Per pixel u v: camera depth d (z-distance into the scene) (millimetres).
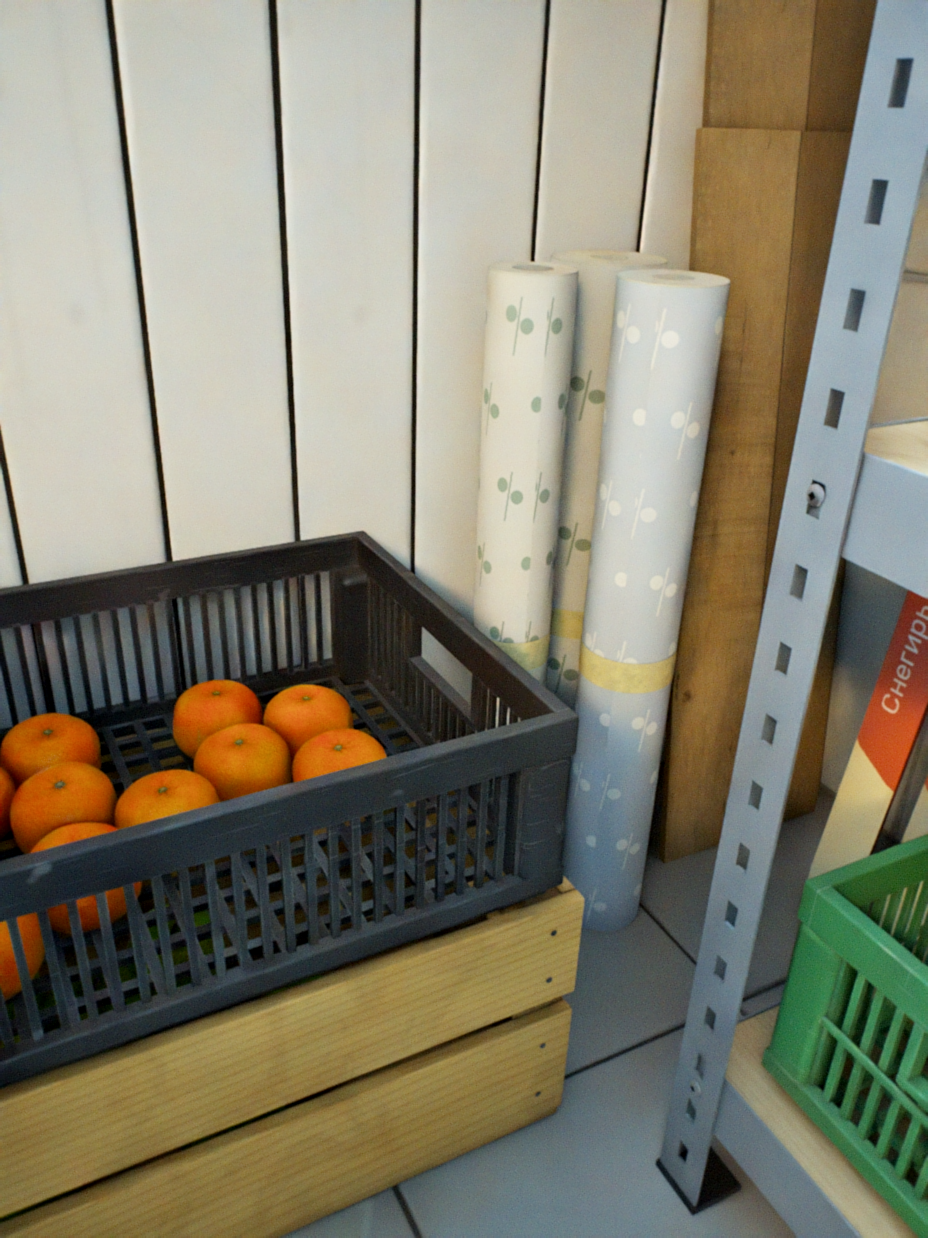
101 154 610
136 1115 521
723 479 838
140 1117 523
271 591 760
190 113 623
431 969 578
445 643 670
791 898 915
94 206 620
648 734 781
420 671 717
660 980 823
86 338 650
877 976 498
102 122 603
